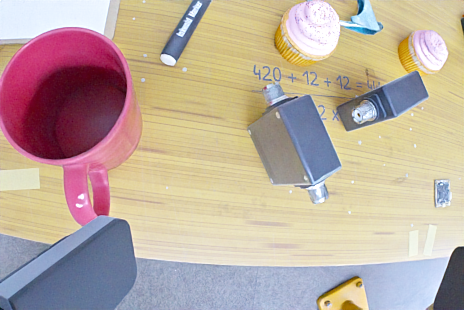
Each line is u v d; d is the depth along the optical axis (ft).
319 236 0.867
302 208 0.863
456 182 1.065
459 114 1.123
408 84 0.718
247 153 0.841
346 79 0.961
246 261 0.804
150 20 0.817
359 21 0.950
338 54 0.967
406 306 3.792
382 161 0.960
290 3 0.946
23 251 2.679
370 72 0.995
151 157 0.775
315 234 0.864
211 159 0.814
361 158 0.937
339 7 1.002
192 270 3.119
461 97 1.145
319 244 0.864
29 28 0.712
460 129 1.112
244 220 0.816
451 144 1.080
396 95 0.699
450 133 1.086
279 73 0.893
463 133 1.116
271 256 0.823
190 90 0.822
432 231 0.995
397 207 0.958
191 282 3.099
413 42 0.949
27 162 0.689
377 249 0.917
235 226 0.808
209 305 3.112
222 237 0.796
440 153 1.052
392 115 0.701
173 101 0.807
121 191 0.746
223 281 3.185
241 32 0.883
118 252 0.213
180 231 0.771
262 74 0.882
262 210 0.832
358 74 0.978
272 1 0.928
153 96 0.795
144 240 0.745
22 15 0.709
